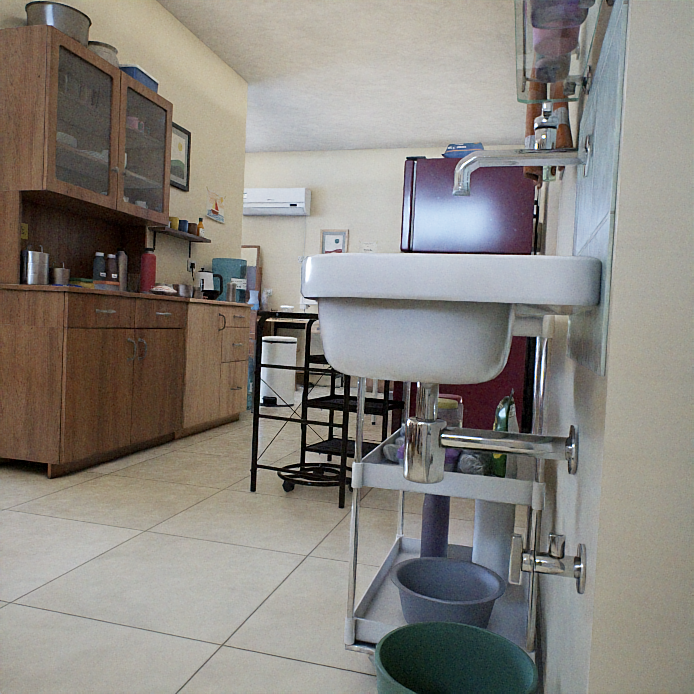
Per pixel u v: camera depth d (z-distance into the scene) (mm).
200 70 4611
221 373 4214
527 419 3780
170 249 4357
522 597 1583
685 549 582
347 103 5774
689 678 583
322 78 5206
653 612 590
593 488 657
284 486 2777
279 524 2333
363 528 2332
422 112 5922
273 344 5432
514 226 3118
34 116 2779
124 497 2580
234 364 4398
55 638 1453
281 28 4345
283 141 7108
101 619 1552
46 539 2071
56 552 1965
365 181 7276
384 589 1592
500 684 997
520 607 1526
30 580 1755
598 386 664
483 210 3156
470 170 885
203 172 4736
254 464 2745
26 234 3082
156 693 1261
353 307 736
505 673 991
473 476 1261
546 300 649
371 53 4679
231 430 4211
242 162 5364
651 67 579
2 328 2854
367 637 1328
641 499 591
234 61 4944
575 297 642
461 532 2339
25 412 2831
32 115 2782
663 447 585
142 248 3766
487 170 3146
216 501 2584
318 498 2698
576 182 1160
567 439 857
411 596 1364
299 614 1628
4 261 2842
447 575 1539
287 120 6350
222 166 5021
